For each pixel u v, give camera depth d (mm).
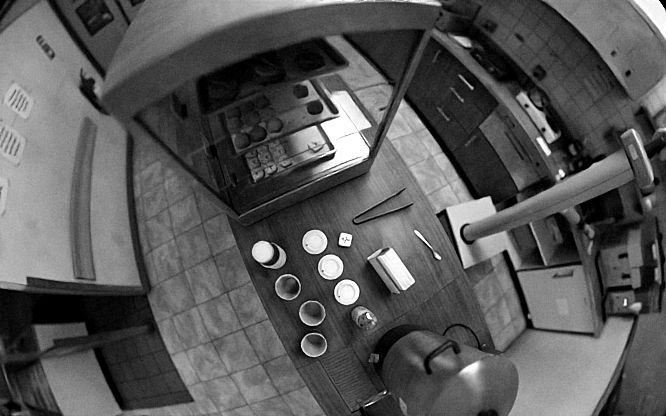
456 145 1732
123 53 150
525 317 1551
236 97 349
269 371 1368
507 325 1533
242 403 1266
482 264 1678
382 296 711
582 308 852
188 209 1650
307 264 725
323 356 646
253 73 369
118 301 1365
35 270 387
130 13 865
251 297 1511
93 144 1094
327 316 684
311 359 641
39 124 450
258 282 698
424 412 266
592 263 800
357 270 729
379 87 2125
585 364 596
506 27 992
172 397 1191
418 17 230
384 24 233
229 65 343
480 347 620
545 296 1241
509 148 1220
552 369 837
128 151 1698
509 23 940
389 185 818
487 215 1475
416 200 810
